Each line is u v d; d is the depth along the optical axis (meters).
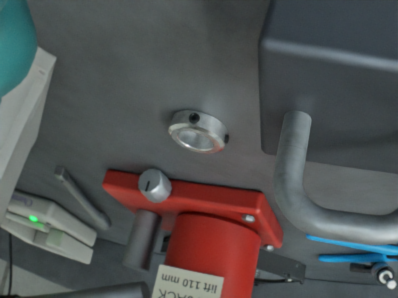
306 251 0.424
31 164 0.353
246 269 0.291
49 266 0.561
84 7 0.161
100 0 0.157
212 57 0.179
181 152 0.262
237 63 0.180
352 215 0.103
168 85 0.201
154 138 0.251
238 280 0.280
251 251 0.301
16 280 0.559
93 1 0.158
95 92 0.217
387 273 0.373
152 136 0.249
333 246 0.395
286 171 0.108
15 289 0.548
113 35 0.174
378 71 0.101
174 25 0.165
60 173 0.329
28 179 0.404
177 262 0.276
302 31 0.102
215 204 0.287
